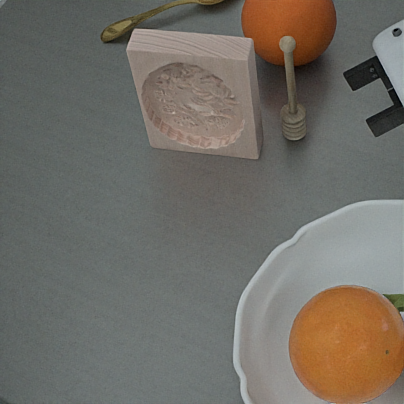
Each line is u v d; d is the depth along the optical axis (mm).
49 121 843
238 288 735
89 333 728
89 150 821
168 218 776
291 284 705
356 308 617
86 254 766
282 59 809
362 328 610
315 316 623
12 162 824
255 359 670
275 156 797
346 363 608
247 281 737
